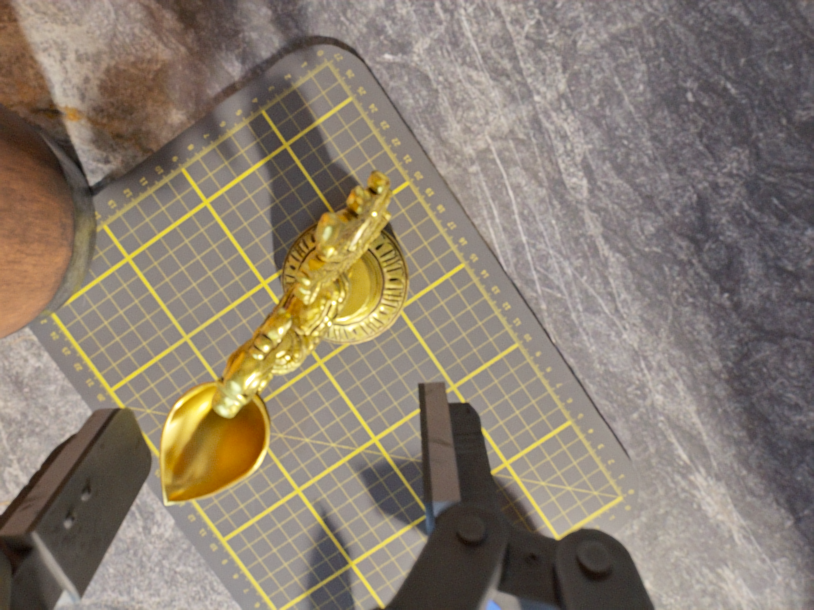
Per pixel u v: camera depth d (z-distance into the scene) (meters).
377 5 0.251
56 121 0.258
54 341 0.266
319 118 0.254
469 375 0.265
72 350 0.266
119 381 0.267
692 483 0.272
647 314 0.264
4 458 0.275
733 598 0.278
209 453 0.213
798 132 0.255
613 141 0.256
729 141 0.256
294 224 0.259
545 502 0.271
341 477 0.271
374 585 0.277
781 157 0.256
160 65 0.255
